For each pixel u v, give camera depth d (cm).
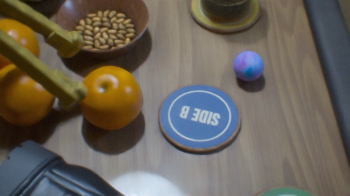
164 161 66.6
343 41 76.8
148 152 67.4
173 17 80.8
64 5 76.9
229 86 73.4
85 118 70.2
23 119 65.6
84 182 56.9
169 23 80.1
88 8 79.4
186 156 67.1
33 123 67.1
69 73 74.5
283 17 81.0
